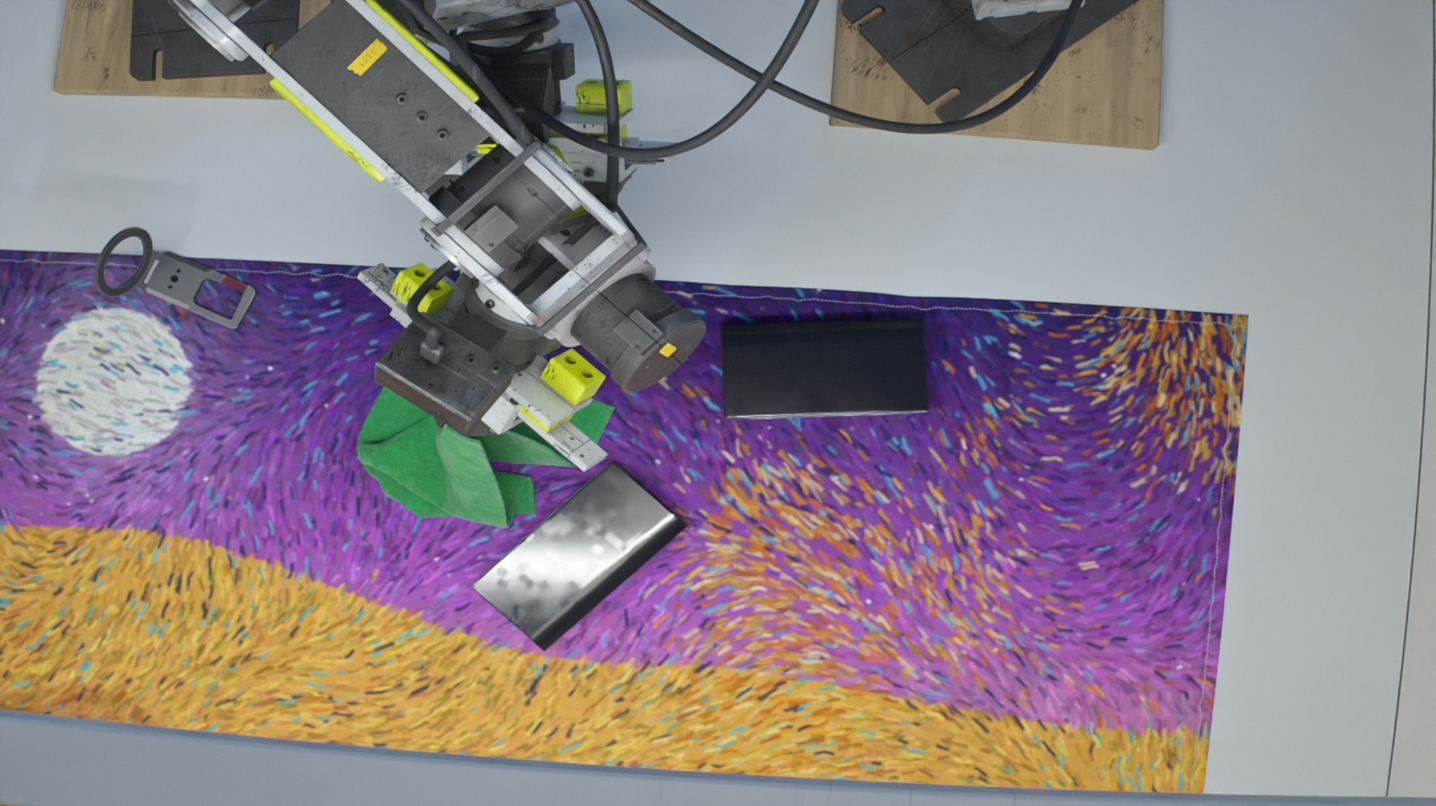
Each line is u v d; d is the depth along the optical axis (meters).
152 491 1.318
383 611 1.316
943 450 1.320
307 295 1.322
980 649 1.316
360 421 1.319
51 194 1.324
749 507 1.318
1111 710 1.315
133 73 1.299
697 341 1.058
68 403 1.319
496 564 1.291
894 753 1.314
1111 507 1.319
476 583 1.290
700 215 1.324
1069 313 1.322
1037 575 1.318
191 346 1.320
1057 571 1.318
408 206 1.324
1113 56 1.310
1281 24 1.328
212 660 1.315
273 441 1.319
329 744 0.615
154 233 1.323
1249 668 1.317
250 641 1.316
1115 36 1.310
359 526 1.318
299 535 1.317
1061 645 1.316
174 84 1.309
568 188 0.969
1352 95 1.327
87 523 1.317
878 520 1.318
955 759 1.314
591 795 0.603
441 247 0.960
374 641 1.316
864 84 1.309
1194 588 1.317
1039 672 1.316
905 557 1.318
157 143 1.325
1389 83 1.327
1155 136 1.309
